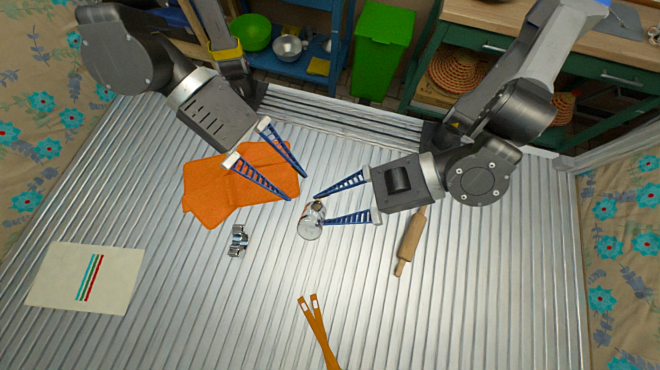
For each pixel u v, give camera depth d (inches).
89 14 7.72
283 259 25.85
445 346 23.46
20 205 25.40
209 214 27.23
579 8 12.55
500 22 35.74
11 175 24.08
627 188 24.19
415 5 54.32
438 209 28.16
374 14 53.41
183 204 27.50
